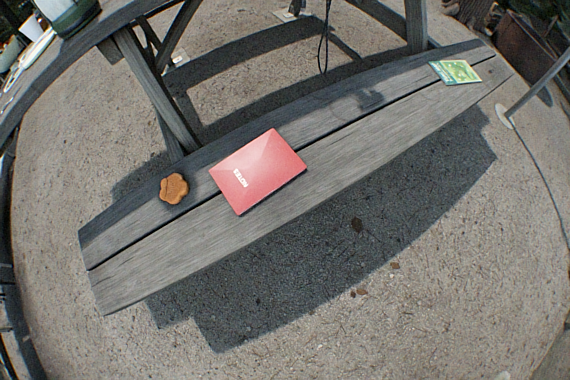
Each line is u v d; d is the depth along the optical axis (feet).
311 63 3.622
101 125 3.623
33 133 4.060
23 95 0.656
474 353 1.870
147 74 1.290
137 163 3.226
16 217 3.182
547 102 3.226
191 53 4.008
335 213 2.769
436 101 1.560
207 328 2.404
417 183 2.805
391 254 2.546
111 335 2.354
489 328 1.956
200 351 2.299
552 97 3.302
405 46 3.748
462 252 2.431
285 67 3.621
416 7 1.757
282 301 2.476
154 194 1.459
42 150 3.722
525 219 2.404
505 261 2.262
